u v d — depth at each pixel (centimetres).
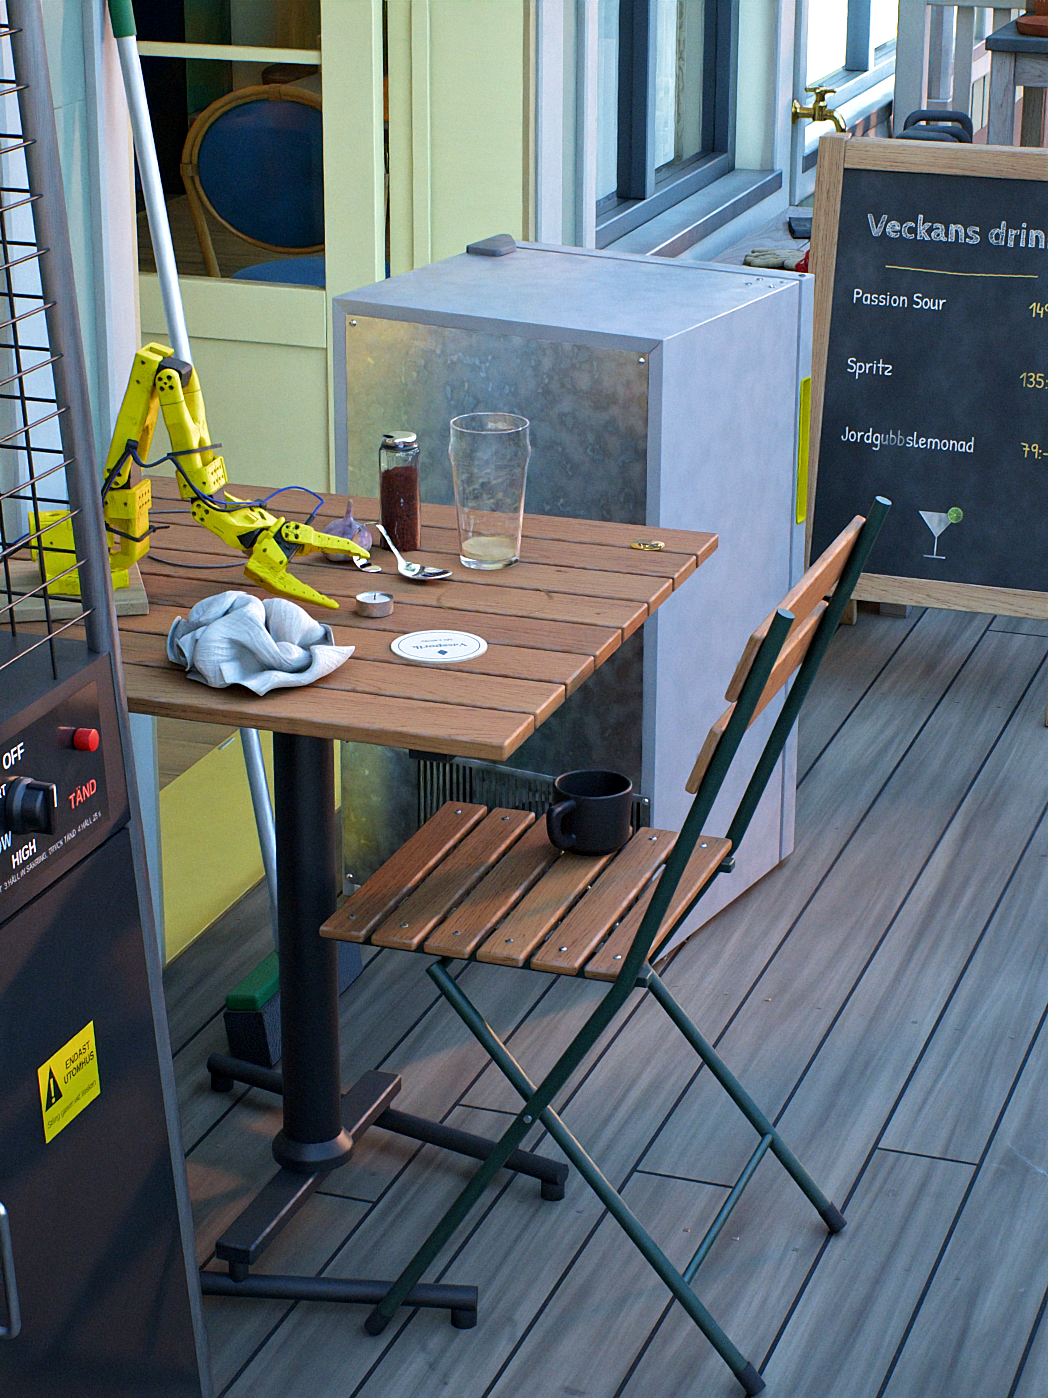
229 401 523.9
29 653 258.7
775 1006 385.1
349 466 392.2
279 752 312.0
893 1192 339.6
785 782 421.9
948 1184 341.4
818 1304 317.0
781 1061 370.4
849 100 740.2
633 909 303.2
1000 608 482.0
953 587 484.1
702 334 373.0
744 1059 370.9
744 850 413.1
